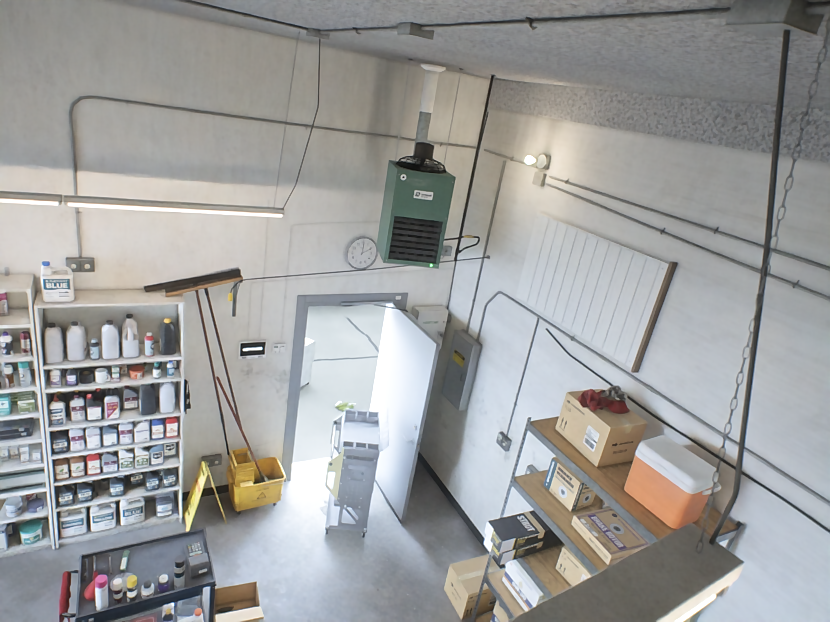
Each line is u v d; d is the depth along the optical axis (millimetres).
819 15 941
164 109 3987
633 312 3718
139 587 3589
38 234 3954
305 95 4381
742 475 3161
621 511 3138
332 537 5262
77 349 4143
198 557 3753
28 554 4601
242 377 5144
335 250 5045
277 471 5576
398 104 4755
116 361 4263
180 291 4368
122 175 4037
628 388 3835
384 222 4534
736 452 3186
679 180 3442
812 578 2870
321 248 4974
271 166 4484
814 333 2814
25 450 4344
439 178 4222
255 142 4355
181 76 3953
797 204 2863
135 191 4116
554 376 4481
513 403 4926
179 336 4599
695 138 3304
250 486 5184
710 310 3291
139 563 3753
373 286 5386
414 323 5180
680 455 3108
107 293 4230
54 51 3588
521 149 4749
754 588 3131
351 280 5248
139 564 3745
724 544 3272
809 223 2818
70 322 4277
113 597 3449
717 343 3260
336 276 5153
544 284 4484
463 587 4613
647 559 1001
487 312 5263
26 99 3622
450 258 5669
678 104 3396
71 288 3963
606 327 3926
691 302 3396
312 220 4828
